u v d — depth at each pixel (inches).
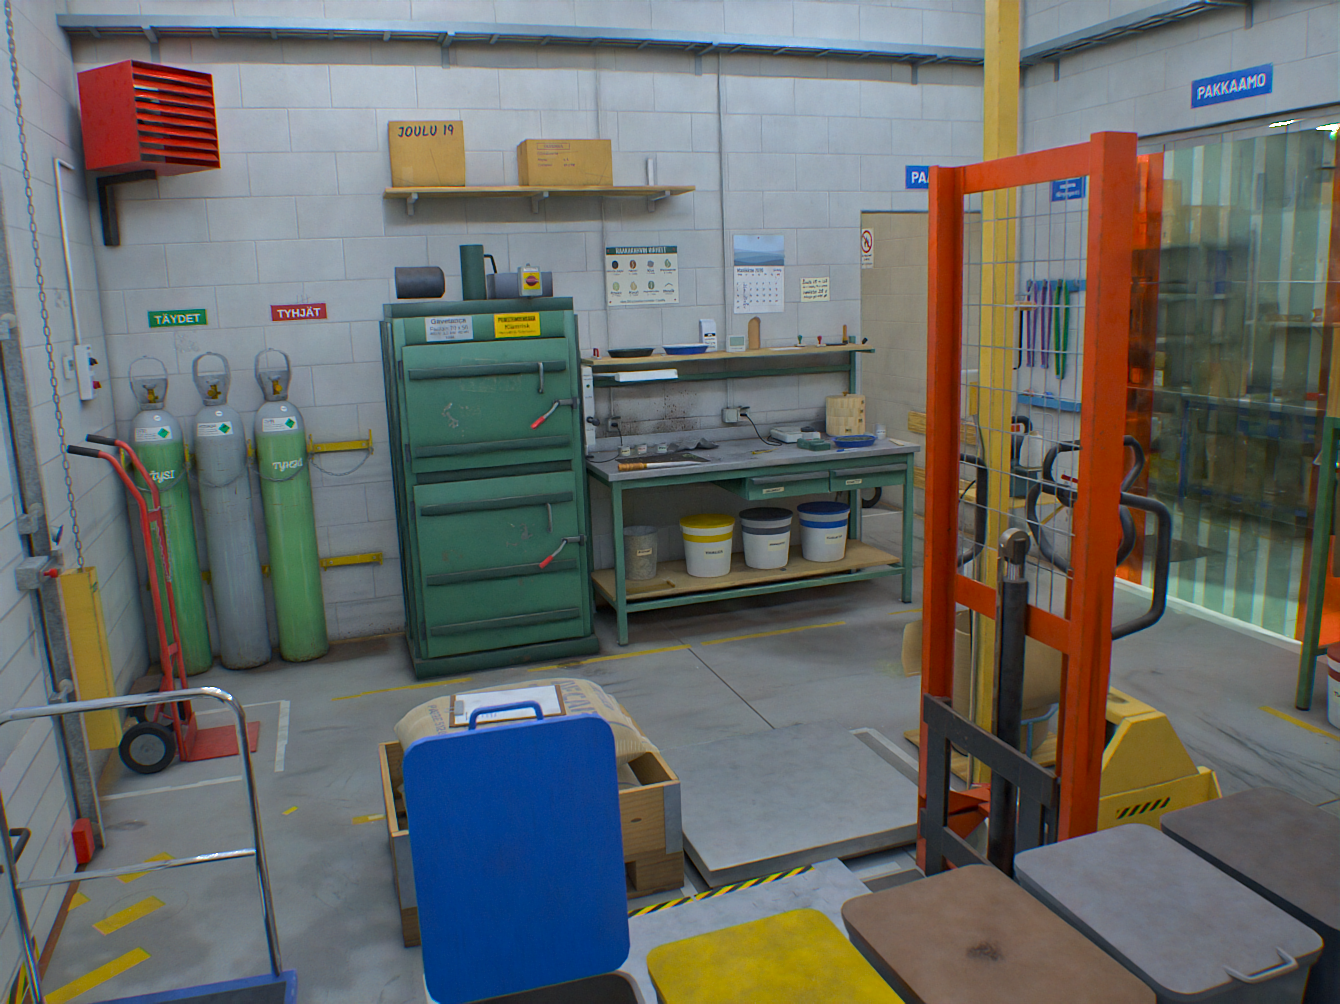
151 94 158.36
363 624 203.37
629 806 110.41
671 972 62.91
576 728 63.20
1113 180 75.74
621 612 192.31
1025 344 239.39
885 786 128.28
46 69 150.75
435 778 60.93
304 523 186.77
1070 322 223.88
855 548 225.18
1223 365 268.06
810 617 206.60
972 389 118.41
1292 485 271.05
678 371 215.29
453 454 175.35
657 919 102.76
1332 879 68.70
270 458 182.31
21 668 108.78
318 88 182.72
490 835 62.18
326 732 159.12
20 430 115.15
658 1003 64.80
